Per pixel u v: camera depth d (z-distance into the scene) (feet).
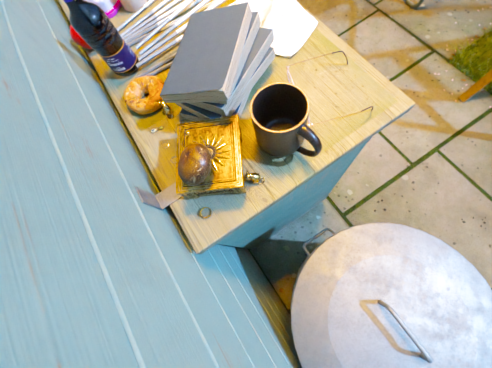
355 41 4.777
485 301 1.674
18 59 0.930
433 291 1.689
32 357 0.379
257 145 1.390
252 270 2.926
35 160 0.668
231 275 1.852
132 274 0.745
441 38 4.537
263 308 2.143
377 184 3.866
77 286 0.538
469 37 4.465
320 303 1.781
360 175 3.947
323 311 1.756
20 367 0.356
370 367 1.603
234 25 1.195
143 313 0.679
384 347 1.618
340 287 1.780
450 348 1.577
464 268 1.758
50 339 0.421
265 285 3.114
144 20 1.833
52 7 1.952
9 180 0.549
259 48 1.318
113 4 1.865
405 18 4.787
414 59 4.477
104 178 0.966
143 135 1.517
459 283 1.705
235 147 1.188
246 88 1.370
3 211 0.490
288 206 2.150
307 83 1.474
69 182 0.752
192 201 1.338
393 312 1.551
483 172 3.707
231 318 1.278
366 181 3.904
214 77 1.094
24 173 0.603
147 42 1.766
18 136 0.666
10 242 0.463
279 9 1.543
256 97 1.124
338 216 3.796
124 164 1.259
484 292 1.698
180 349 0.728
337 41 1.542
